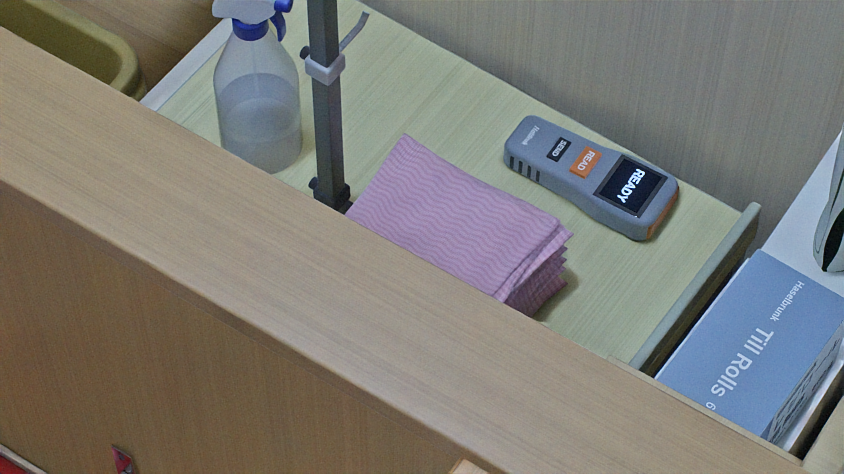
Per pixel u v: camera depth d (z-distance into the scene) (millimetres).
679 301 1844
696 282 1856
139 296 1447
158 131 1423
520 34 1987
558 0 1913
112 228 1376
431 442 1308
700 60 1856
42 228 1458
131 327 1499
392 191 1838
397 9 2078
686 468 1278
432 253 1805
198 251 1366
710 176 1978
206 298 1347
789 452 1331
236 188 1396
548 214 1833
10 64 1455
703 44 1837
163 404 1578
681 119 1938
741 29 1792
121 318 1497
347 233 1376
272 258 1364
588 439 1289
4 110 1432
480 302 1346
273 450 1515
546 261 1826
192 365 1485
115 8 3189
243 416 1500
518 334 1332
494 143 1980
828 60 1755
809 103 1812
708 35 1824
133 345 1523
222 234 1374
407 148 1867
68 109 1433
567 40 1950
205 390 1506
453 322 1337
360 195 1838
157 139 1419
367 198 1829
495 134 1986
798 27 1746
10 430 1852
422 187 1845
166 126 1426
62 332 1590
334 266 1361
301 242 1371
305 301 1345
